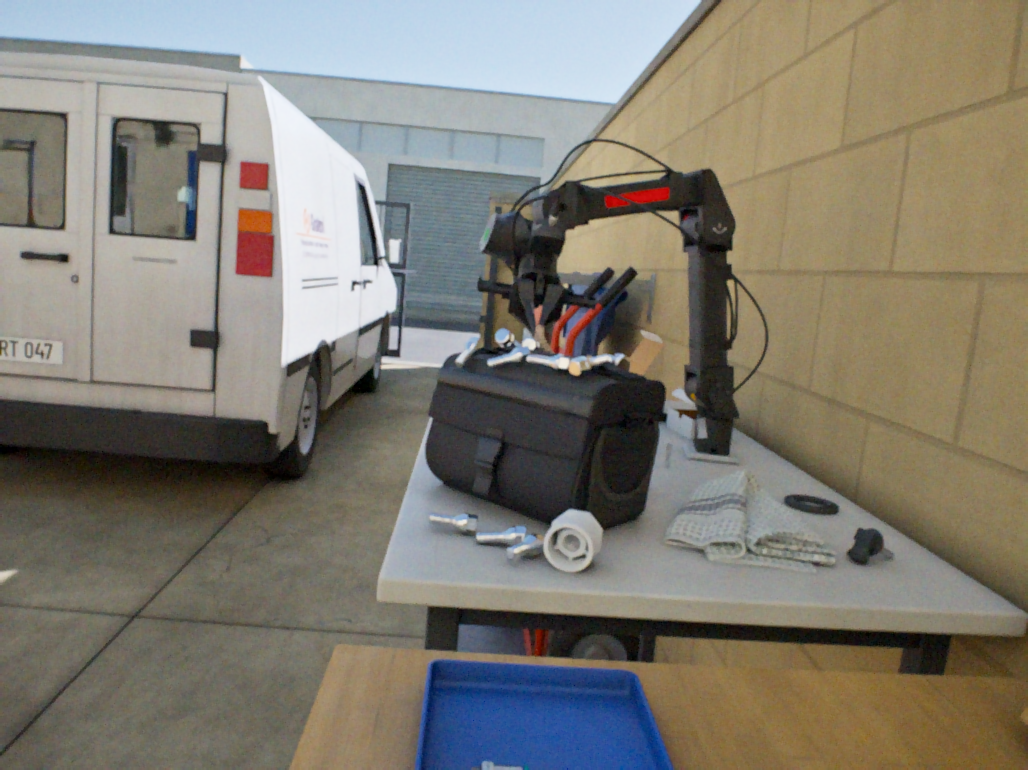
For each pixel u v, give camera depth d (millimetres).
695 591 696
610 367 865
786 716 498
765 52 1578
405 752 428
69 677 1943
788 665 1243
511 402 856
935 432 901
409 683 501
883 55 1088
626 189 1135
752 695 521
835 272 1195
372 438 4919
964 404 851
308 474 3988
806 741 471
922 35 987
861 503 1059
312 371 3935
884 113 1075
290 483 3804
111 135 2924
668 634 739
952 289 889
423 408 6090
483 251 1120
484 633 2406
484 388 883
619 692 504
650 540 825
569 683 502
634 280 2435
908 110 1012
